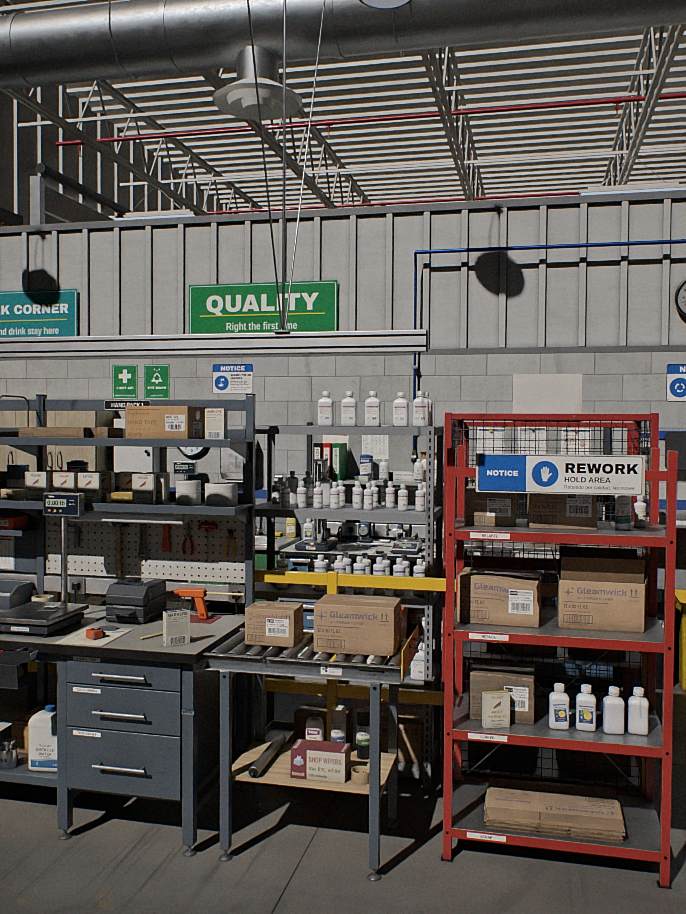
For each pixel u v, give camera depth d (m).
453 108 9.387
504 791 3.805
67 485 4.213
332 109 10.617
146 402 4.343
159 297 7.277
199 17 5.779
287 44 5.762
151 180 10.953
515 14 5.369
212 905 3.215
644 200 6.349
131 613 4.019
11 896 3.267
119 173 11.371
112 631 3.857
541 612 3.871
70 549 4.472
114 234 7.328
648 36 8.625
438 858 3.576
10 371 7.594
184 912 3.168
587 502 3.532
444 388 6.711
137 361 7.309
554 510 3.557
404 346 3.098
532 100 10.349
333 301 6.899
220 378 7.137
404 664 3.408
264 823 3.881
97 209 10.894
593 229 6.448
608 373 6.425
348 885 3.361
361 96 8.279
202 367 7.174
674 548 3.318
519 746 4.258
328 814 3.975
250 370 7.074
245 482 4.219
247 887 3.342
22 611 3.889
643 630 3.501
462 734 3.530
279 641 3.646
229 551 4.268
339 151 12.360
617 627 3.524
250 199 14.706
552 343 6.541
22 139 9.293
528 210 6.554
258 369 7.060
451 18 5.461
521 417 4.090
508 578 3.640
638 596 3.501
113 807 4.033
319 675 3.463
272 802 4.098
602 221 6.432
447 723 3.543
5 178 9.006
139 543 4.363
